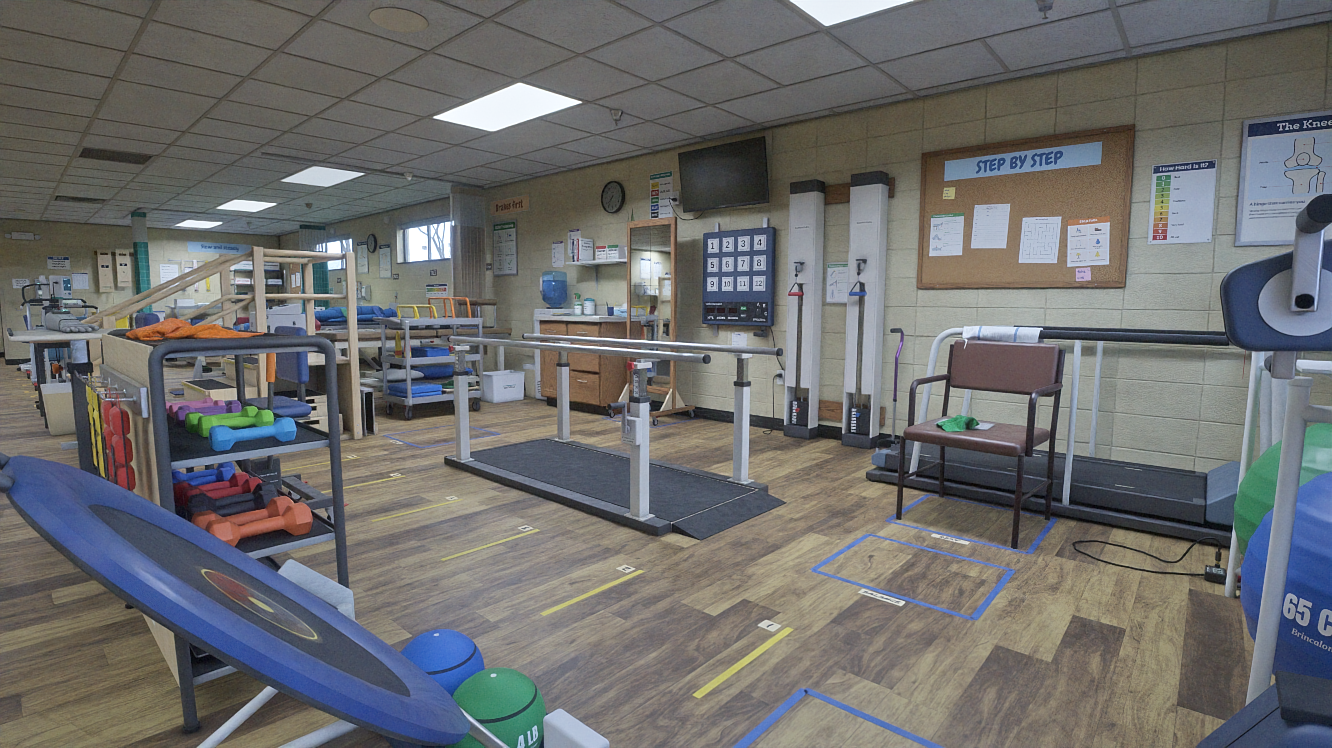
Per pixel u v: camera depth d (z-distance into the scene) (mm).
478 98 4341
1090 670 1741
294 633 889
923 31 3212
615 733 1492
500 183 7446
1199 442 3375
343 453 4277
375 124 4962
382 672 1027
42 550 2495
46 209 9039
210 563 1010
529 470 3742
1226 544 2611
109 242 10956
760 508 3161
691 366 5781
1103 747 1424
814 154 4802
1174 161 3354
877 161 4478
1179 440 3436
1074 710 1564
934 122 4194
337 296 4579
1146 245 3472
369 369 9791
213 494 1880
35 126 4787
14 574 2261
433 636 1423
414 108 4563
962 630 1976
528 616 2061
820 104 4440
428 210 8762
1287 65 3005
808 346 4792
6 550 2481
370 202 8812
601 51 3531
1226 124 3190
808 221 4710
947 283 4205
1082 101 3619
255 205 8997
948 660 1806
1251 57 3095
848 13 3030
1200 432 3370
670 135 5305
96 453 1746
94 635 1861
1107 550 2623
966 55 3507
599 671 1752
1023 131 3841
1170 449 3467
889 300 4501
